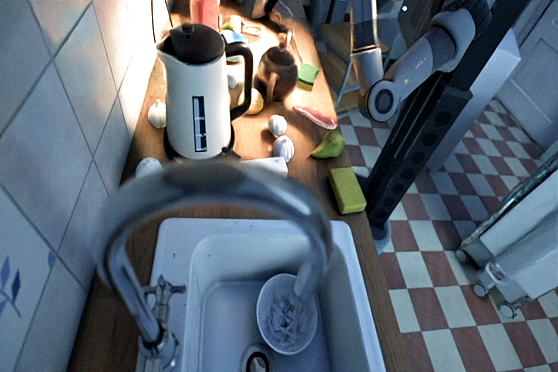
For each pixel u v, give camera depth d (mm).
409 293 1569
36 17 306
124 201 159
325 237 205
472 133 2642
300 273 272
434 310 1538
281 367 578
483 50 849
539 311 1659
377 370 454
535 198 1249
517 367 1439
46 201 332
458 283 1667
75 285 403
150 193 154
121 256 205
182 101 512
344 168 662
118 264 206
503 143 2650
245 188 159
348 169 663
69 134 379
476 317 1561
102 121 481
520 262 1354
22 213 294
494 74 1647
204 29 519
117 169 554
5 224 269
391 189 1279
